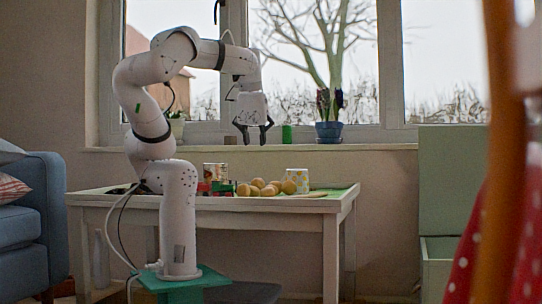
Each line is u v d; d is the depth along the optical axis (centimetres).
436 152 195.3
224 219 159.1
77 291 171.8
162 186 139.1
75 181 241.3
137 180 232.9
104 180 237.2
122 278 236.1
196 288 133.5
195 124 239.2
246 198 154.4
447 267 155.5
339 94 215.6
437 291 156.3
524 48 32.9
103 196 166.5
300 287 215.2
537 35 29.6
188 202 139.0
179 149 226.1
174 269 137.9
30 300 197.9
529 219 55.1
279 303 216.0
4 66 251.4
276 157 216.7
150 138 132.2
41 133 245.9
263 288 189.6
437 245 192.9
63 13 241.7
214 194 165.7
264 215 155.9
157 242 225.0
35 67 246.3
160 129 133.4
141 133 132.7
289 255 216.2
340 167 210.2
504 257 39.0
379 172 206.4
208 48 147.7
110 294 216.4
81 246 170.8
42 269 169.7
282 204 151.7
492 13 39.1
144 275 142.0
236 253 221.9
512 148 38.6
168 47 128.5
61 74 242.3
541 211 50.1
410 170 203.3
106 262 221.4
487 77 40.2
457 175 193.2
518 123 38.5
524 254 57.3
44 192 174.3
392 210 205.4
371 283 207.9
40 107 245.8
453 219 193.3
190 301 138.9
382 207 206.3
